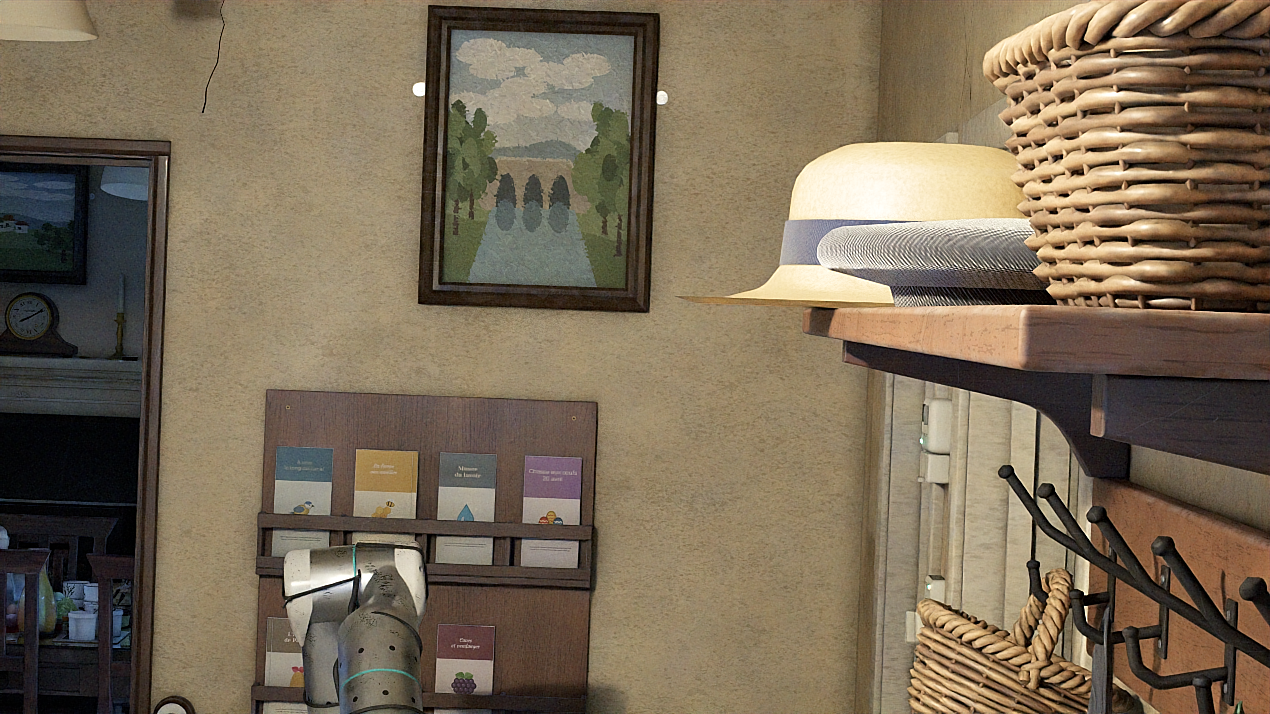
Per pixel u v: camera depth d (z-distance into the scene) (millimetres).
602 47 5224
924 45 4302
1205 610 1492
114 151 5227
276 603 5236
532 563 5206
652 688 5244
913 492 4640
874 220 1941
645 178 5205
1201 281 1080
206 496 5247
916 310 1273
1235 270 1078
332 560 3895
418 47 5233
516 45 5226
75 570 10254
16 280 11373
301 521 5183
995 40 3345
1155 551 1492
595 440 5227
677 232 5233
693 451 5237
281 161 5237
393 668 3757
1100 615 2243
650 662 5243
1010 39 1211
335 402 5230
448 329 5239
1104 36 1077
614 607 5243
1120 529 2162
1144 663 2033
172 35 5236
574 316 5236
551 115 5227
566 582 5181
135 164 5283
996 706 2136
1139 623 2061
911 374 2269
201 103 5237
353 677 3756
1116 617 2164
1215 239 1074
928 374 2269
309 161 5237
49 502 10961
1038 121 1200
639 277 5209
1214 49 1048
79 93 5239
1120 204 1093
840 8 5225
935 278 1550
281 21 5234
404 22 5232
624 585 5241
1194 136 1057
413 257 5238
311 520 5183
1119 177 1084
